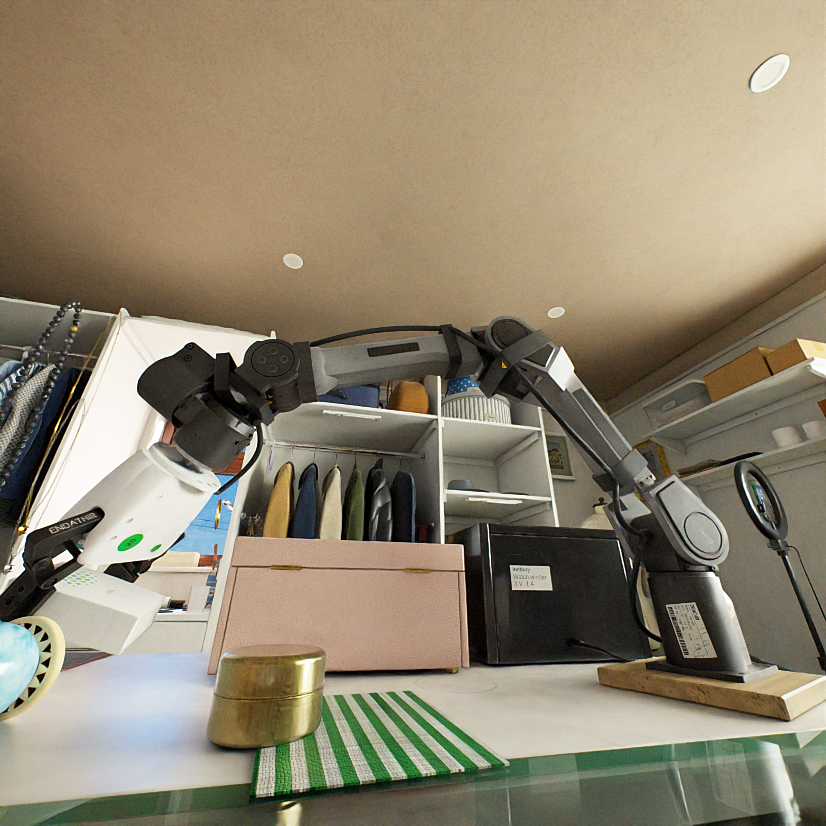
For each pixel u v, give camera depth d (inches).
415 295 77.68
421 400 81.79
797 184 55.94
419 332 88.73
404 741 8.72
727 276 72.19
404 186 56.84
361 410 76.51
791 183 55.81
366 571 17.13
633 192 57.31
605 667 14.87
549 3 39.06
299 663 9.11
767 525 60.48
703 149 51.69
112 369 70.97
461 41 41.82
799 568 70.28
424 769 7.35
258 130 50.12
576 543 21.60
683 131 49.71
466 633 16.92
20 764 7.53
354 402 78.49
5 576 51.95
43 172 55.49
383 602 16.74
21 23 40.86
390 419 80.35
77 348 81.12
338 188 57.23
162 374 14.57
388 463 97.09
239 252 68.26
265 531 63.62
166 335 76.65
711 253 67.38
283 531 64.48
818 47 41.97
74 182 56.81
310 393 16.45
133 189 57.70
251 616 15.48
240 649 10.01
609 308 80.61
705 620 14.02
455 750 8.25
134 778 7.02
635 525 17.20
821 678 13.39
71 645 50.64
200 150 52.48
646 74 44.30
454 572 17.94
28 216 62.09
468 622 20.58
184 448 13.87
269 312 82.90
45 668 10.31
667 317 83.03
